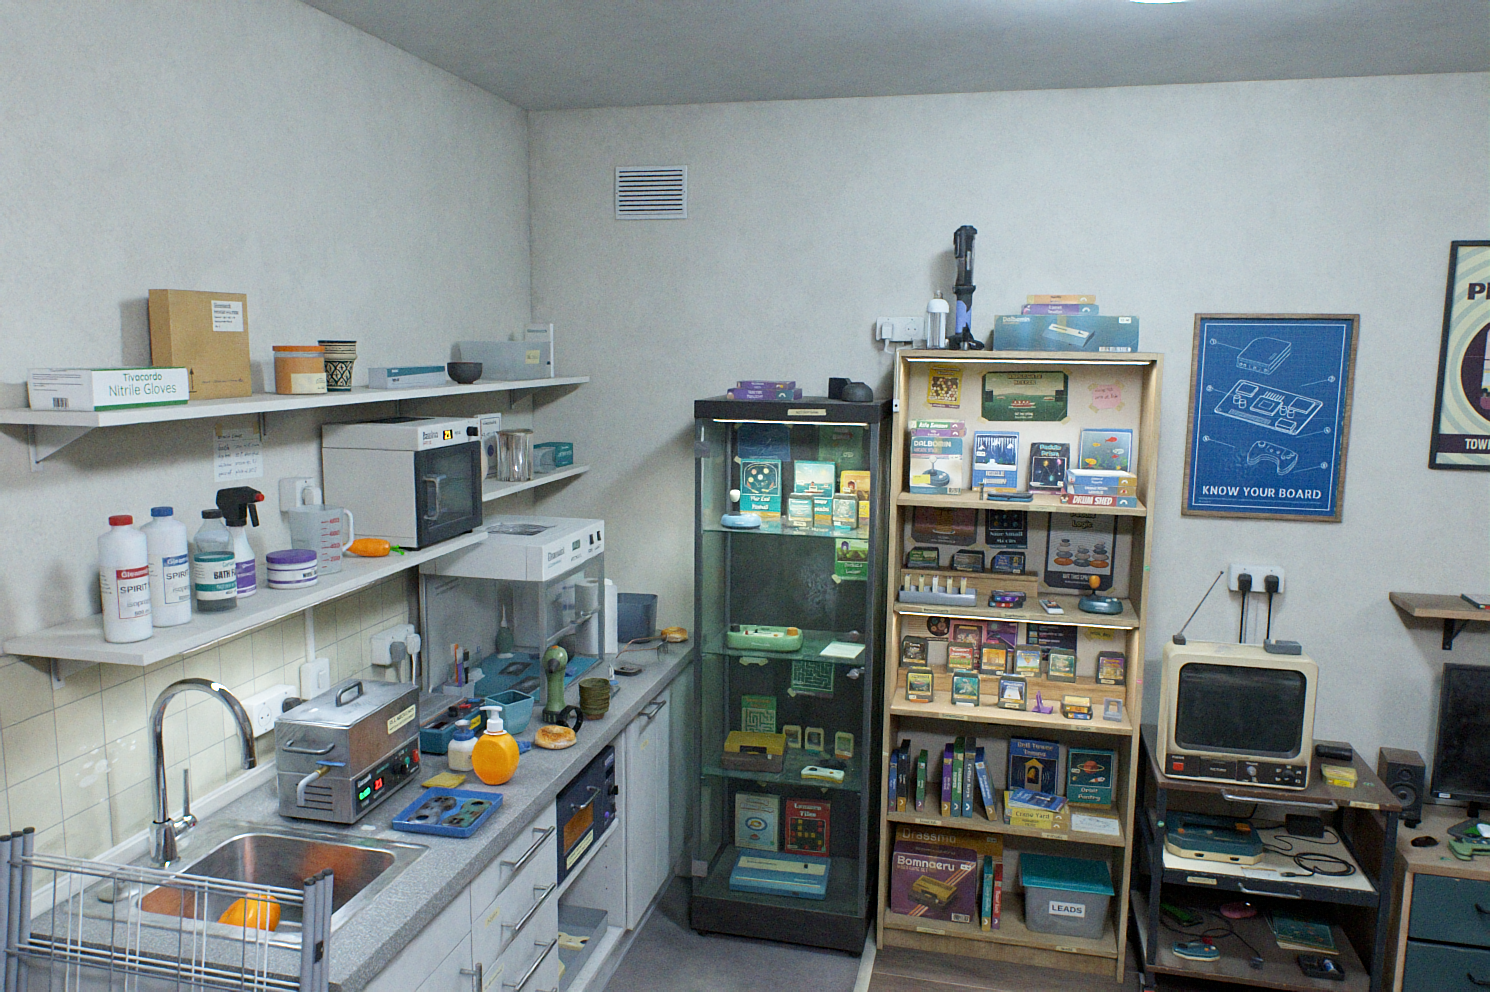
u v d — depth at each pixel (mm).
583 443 3652
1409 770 3010
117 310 1950
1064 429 3251
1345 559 3147
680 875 3743
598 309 3575
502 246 3407
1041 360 2988
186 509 2137
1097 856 3402
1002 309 3276
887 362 3378
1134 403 3194
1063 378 3230
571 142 3520
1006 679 3184
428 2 2407
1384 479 3095
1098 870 3296
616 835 3064
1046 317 2981
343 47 2564
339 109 2560
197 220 2131
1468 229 2962
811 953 3282
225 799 2251
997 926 3256
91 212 1886
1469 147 2935
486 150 3276
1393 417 3068
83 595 1906
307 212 2461
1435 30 2532
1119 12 2422
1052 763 3305
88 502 1907
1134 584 3152
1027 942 3200
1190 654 2839
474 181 3212
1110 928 3272
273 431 2381
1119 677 3246
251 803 2263
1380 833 2998
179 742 2135
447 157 3054
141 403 1786
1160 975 3189
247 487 2045
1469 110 2924
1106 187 3162
